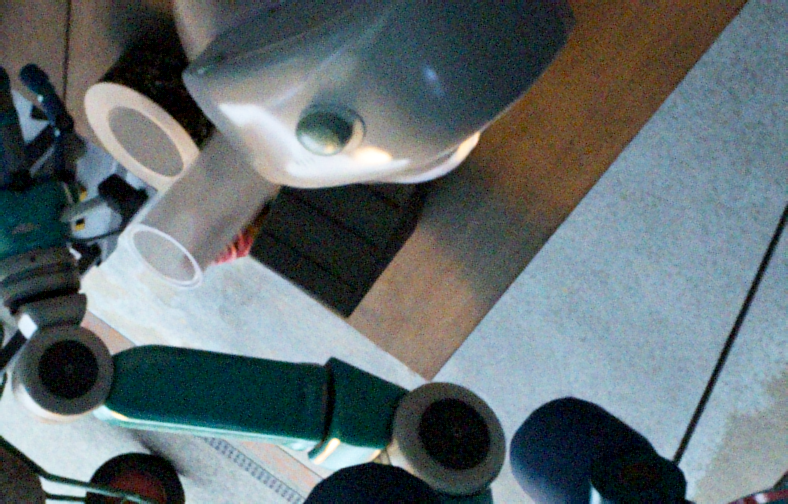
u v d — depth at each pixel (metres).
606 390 2.597
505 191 0.882
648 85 0.719
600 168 0.804
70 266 0.910
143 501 4.616
